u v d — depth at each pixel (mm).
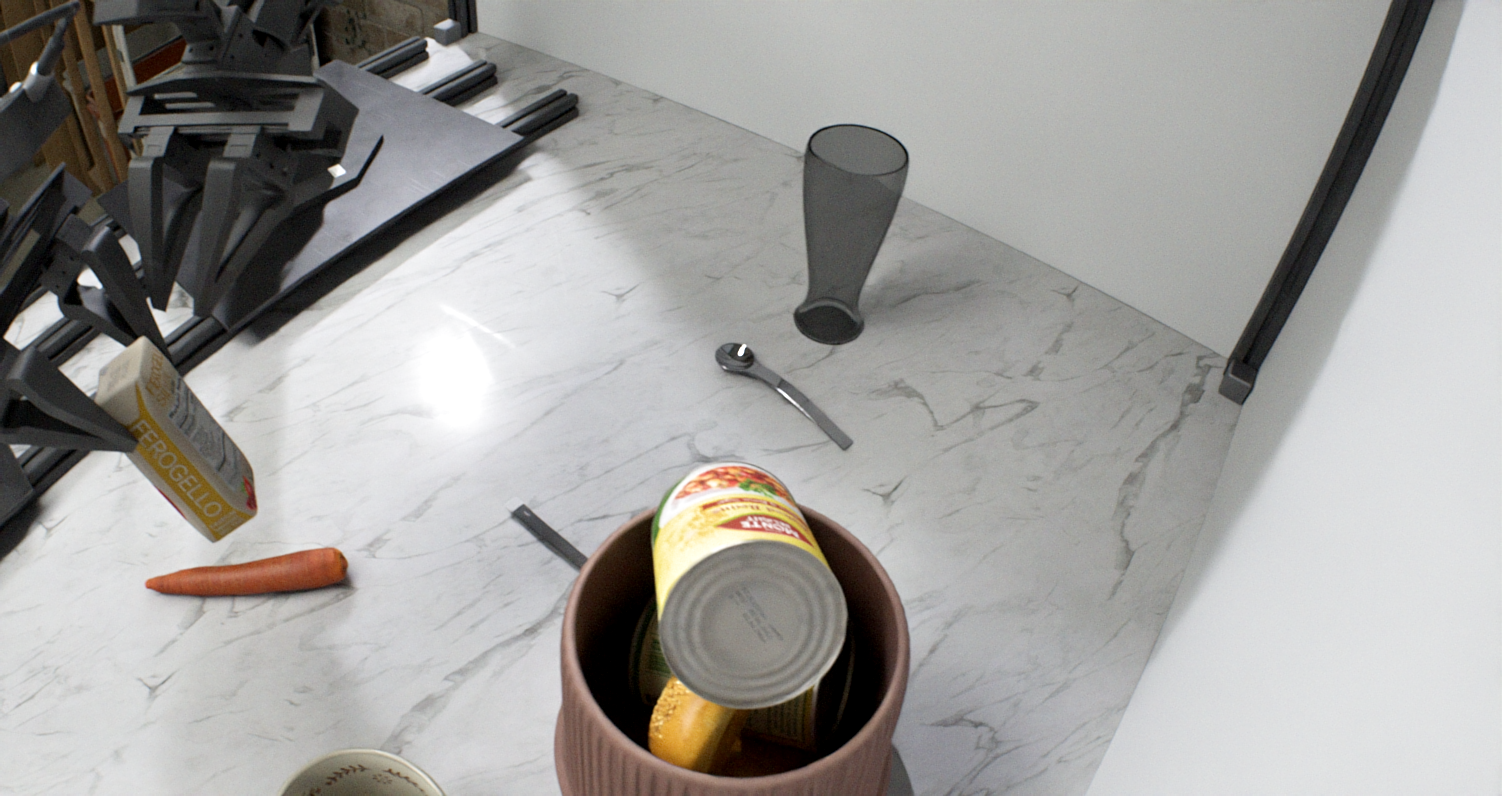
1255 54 643
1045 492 701
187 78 353
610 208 901
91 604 535
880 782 499
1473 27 356
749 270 851
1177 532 683
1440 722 157
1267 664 322
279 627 554
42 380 289
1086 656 602
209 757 479
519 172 935
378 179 853
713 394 740
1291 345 656
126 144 1583
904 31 834
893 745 549
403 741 515
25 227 326
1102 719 568
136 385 339
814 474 694
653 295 816
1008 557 656
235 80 355
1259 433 626
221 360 715
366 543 611
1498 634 149
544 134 986
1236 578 465
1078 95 771
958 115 860
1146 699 526
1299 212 701
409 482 651
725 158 981
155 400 348
